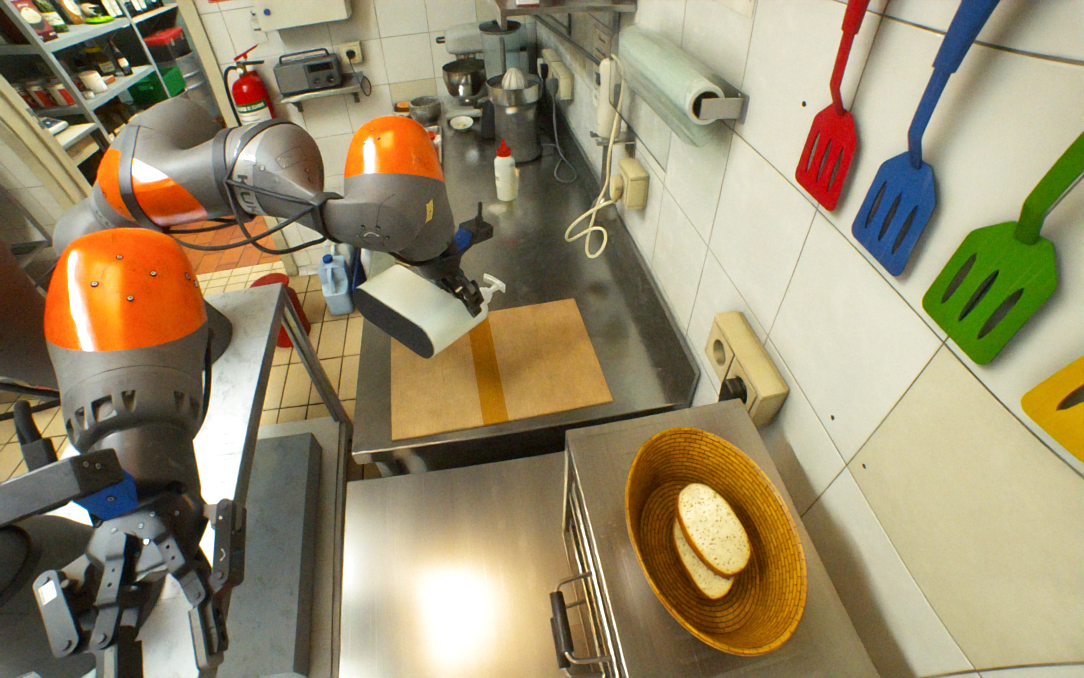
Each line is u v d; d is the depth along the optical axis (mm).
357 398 970
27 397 2027
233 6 1693
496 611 681
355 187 594
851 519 496
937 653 389
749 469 453
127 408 316
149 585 304
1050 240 272
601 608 493
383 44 1922
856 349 471
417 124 618
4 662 601
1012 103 281
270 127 621
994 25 284
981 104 299
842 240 471
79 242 361
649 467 483
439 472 851
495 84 1574
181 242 640
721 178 707
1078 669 294
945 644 380
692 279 871
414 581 713
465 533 771
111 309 339
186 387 359
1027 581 310
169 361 353
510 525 780
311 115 2067
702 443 482
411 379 997
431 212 645
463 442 905
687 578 417
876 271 429
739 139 637
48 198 2042
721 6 606
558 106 1793
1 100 1797
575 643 608
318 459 1620
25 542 578
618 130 1030
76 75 2580
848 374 487
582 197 1486
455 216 1429
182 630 703
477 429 915
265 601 1202
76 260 348
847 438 497
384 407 953
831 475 530
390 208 584
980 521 338
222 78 1855
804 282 548
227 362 1133
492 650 640
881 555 450
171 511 310
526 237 1343
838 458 515
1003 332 296
